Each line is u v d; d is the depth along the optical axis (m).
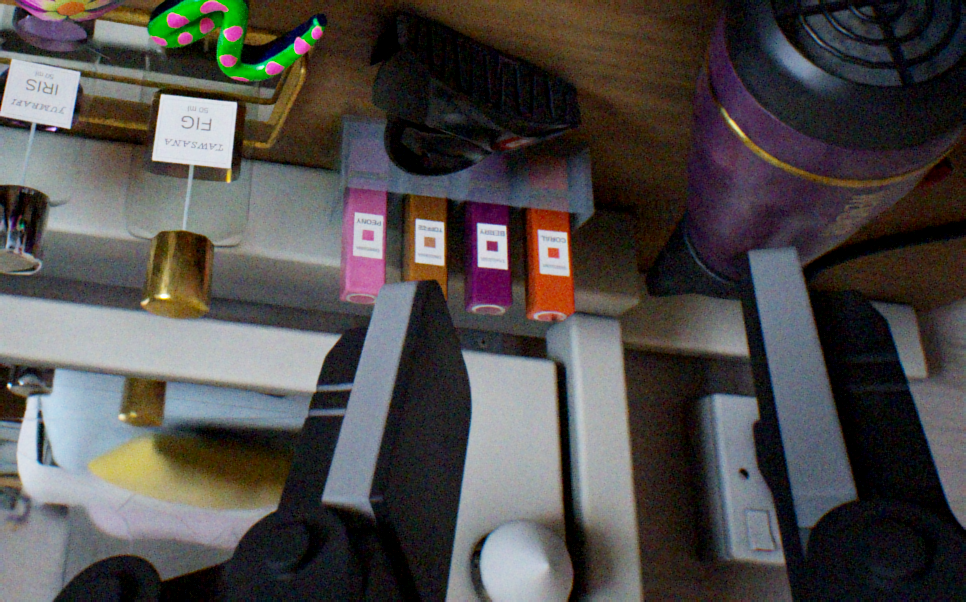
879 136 0.307
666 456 0.629
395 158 0.435
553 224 0.491
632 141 0.495
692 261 0.491
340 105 0.487
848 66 0.328
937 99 0.298
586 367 0.543
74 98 0.428
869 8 0.333
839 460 0.095
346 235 0.487
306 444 0.123
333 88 0.473
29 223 0.412
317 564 0.102
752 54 0.321
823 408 0.100
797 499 0.094
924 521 0.086
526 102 0.423
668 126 0.479
